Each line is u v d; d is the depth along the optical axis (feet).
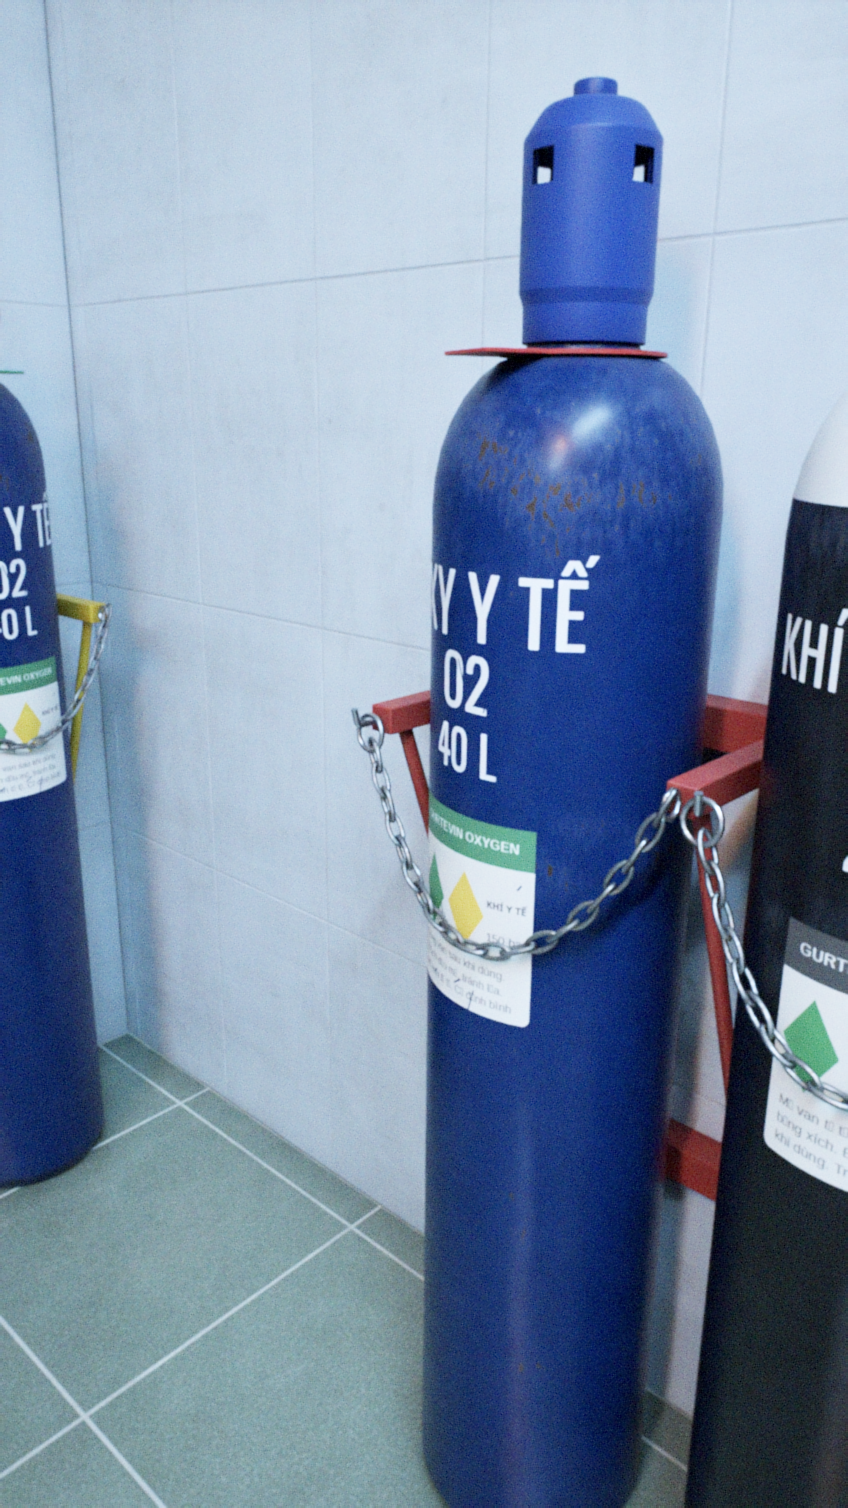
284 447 4.319
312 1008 4.993
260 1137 5.400
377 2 3.552
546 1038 2.854
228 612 4.799
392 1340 4.223
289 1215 4.876
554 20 3.135
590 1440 3.288
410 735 3.239
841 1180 2.265
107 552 5.378
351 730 4.399
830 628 2.064
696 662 2.696
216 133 4.208
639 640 2.558
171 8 4.238
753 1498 2.620
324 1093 5.070
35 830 4.607
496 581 2.565
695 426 2.540
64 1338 4.215
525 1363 3.177
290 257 4.073
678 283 3.044
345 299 3.926
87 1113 5.159
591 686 2.570
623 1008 2.857
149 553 5.127
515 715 2.631
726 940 2.418
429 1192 3.318
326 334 4.028
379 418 3.933
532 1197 3.006
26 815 4.561
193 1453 3.755
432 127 3.506
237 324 4.357
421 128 3.537
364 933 4.616
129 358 4.911
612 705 2.589
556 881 2.721
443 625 2.746
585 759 2.623
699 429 2.554
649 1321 3.383
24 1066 4.832
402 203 3.655
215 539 4.753
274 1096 5.373
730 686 3.195
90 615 4.755
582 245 2.482
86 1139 5.172
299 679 4.559
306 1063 5.120
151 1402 3.946
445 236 3.561
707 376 3.043
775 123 2.775
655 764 2.679
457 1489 3.449
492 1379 3.234
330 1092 5.039
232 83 4.090
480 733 2.700
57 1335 4.228
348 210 3.826
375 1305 4.388
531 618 2.546
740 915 3.334
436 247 3.596
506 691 2.626
